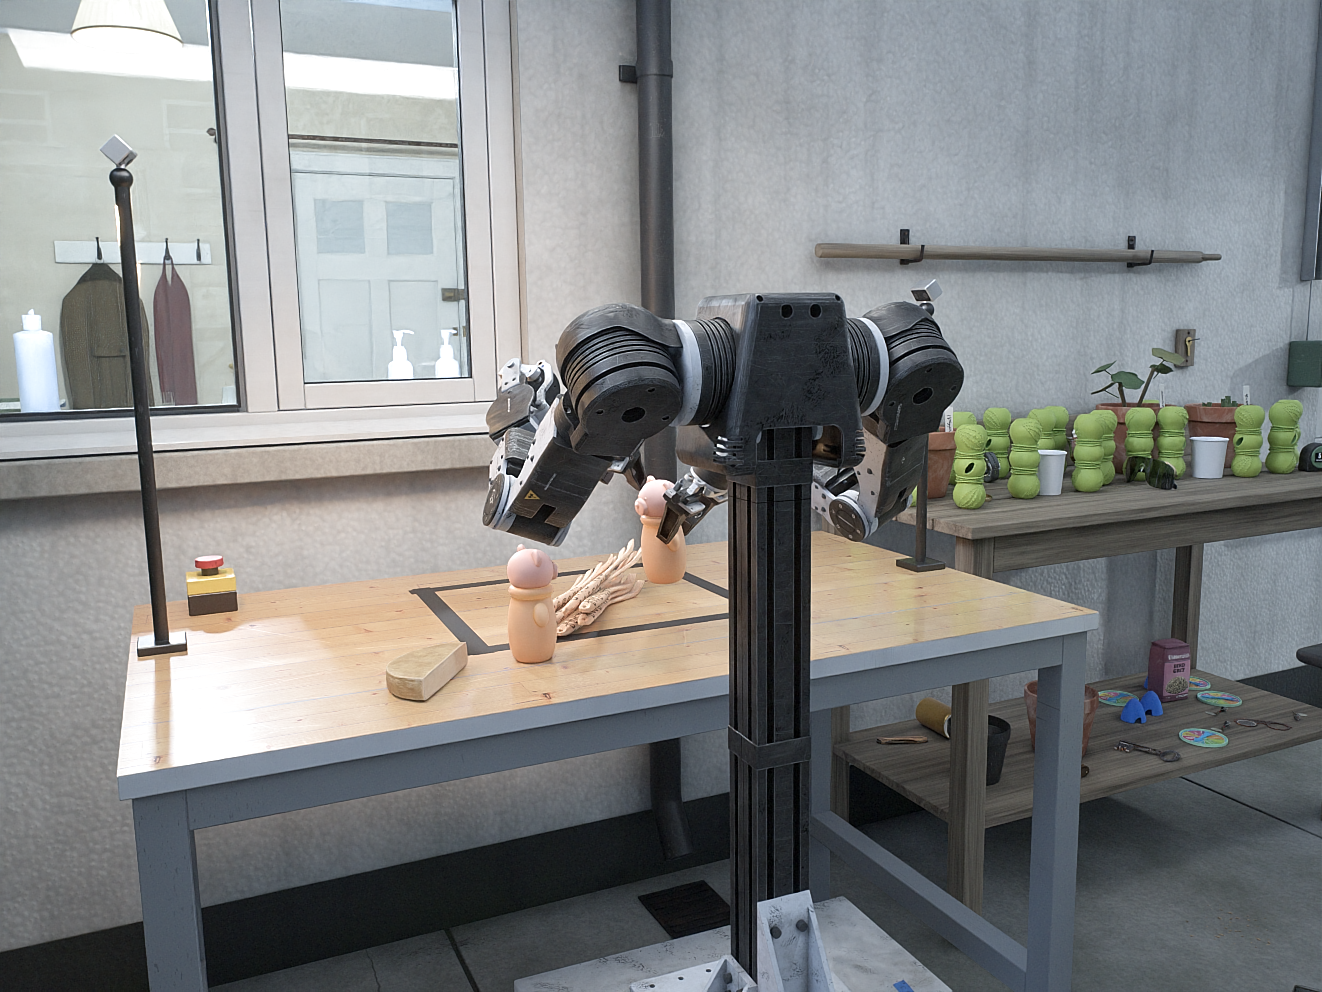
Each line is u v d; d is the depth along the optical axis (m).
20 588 1.794
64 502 1.805
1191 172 2.804
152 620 1.567
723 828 2.447
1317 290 3.073
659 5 2.045
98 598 1.846
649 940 2.139
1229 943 2.095
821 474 1.253
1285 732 2.477
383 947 2.130
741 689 1.064
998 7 2.478
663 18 2.053
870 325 1.033
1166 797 2.743
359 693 1.233
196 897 1.696
